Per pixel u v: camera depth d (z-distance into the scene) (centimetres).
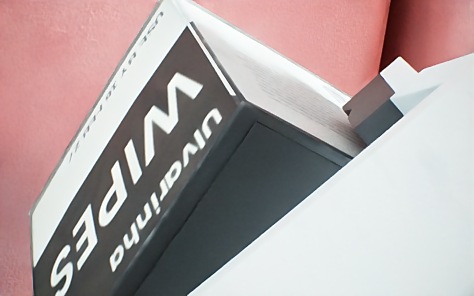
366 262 6.5
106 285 11.5
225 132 10.3
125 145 13.2
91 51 32.0
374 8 39.9
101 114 15.3
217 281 8.6
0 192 31.9
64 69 31.7
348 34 39.1
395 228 6.5
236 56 13.1
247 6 35.3
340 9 38.3
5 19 29.8
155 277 11.2
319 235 7.6
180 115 11.8
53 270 13.8
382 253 6.4
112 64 32.7
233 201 10.9
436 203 6.3
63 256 13.6
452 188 6.3
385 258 6.3
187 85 12.1
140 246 11.1
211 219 10.9
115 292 11.2
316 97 14.2
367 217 7.1
